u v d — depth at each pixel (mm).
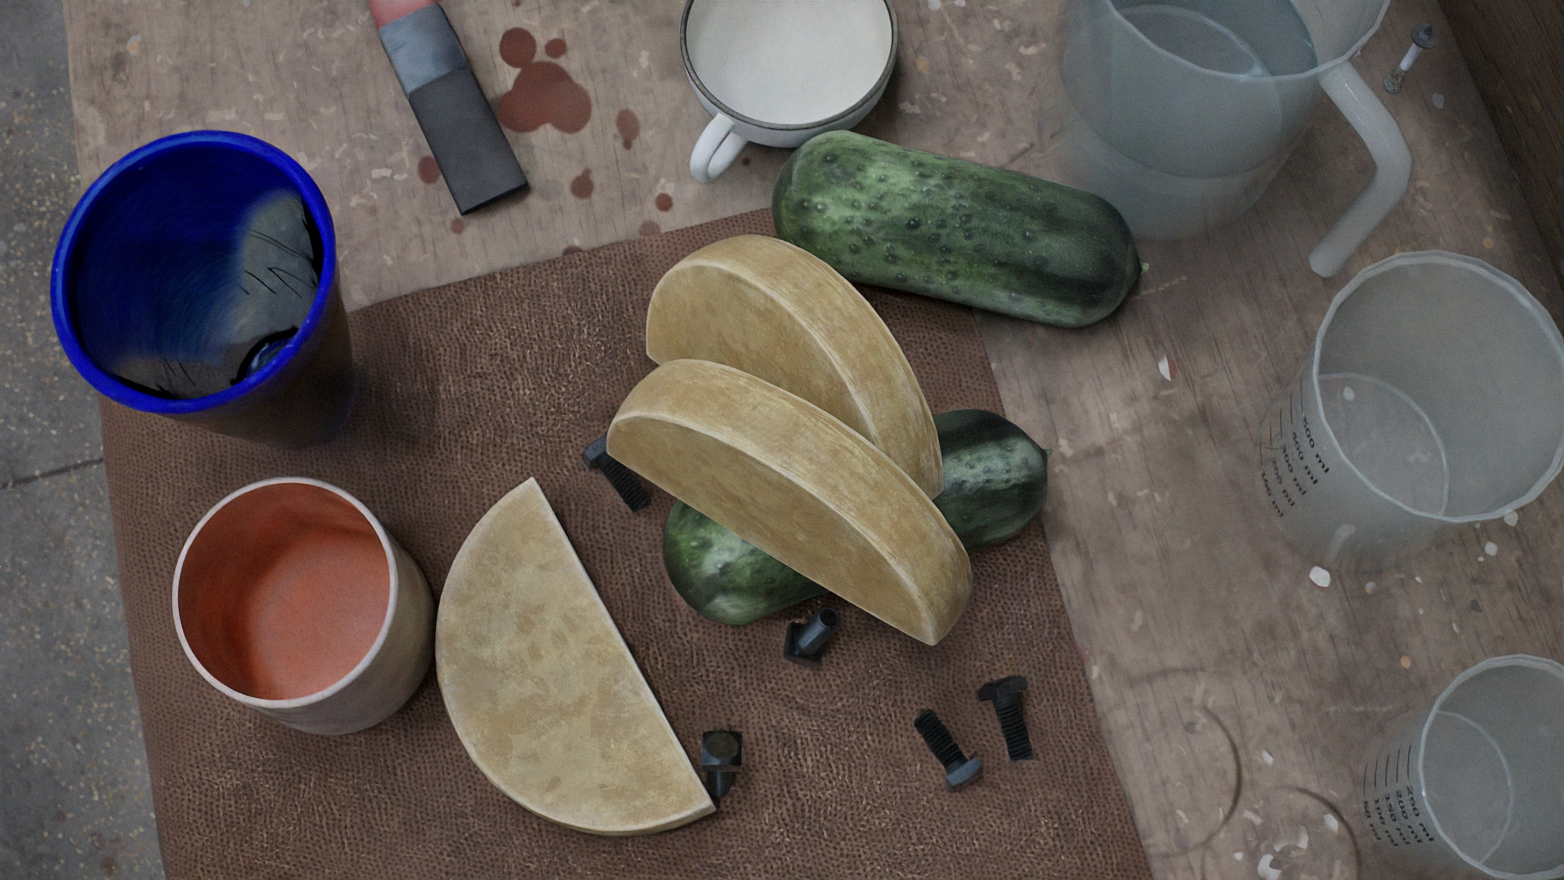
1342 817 630
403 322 686
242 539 614
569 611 620
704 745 606
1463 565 660
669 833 626
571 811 602
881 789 632
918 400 583
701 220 703
